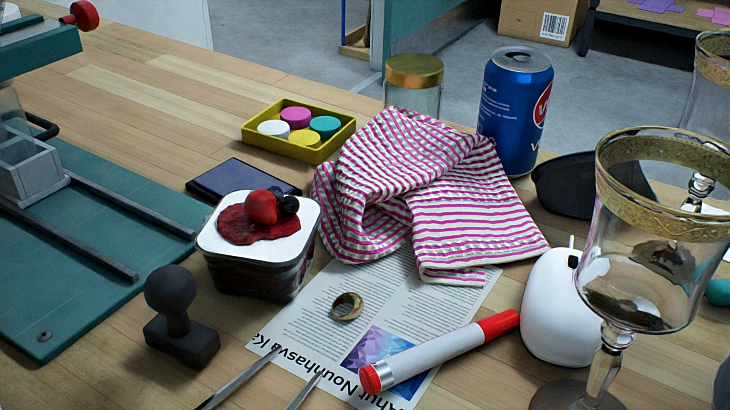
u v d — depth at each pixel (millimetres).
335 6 3784
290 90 771
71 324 438
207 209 552
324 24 3523
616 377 418
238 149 653
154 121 699
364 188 508
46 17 971
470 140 570
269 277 447
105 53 856
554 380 415
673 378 418
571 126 2585
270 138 638
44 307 451
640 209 257
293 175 614
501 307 470
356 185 519
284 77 802
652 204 250
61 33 513
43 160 547
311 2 3838
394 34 2720
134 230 526
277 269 439
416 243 502
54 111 715
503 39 3385
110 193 556
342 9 3046
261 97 753
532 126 574
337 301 466
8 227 526
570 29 3236
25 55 493
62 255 498
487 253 507
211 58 848
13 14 903
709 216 243
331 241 523
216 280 464
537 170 563
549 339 414
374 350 434
